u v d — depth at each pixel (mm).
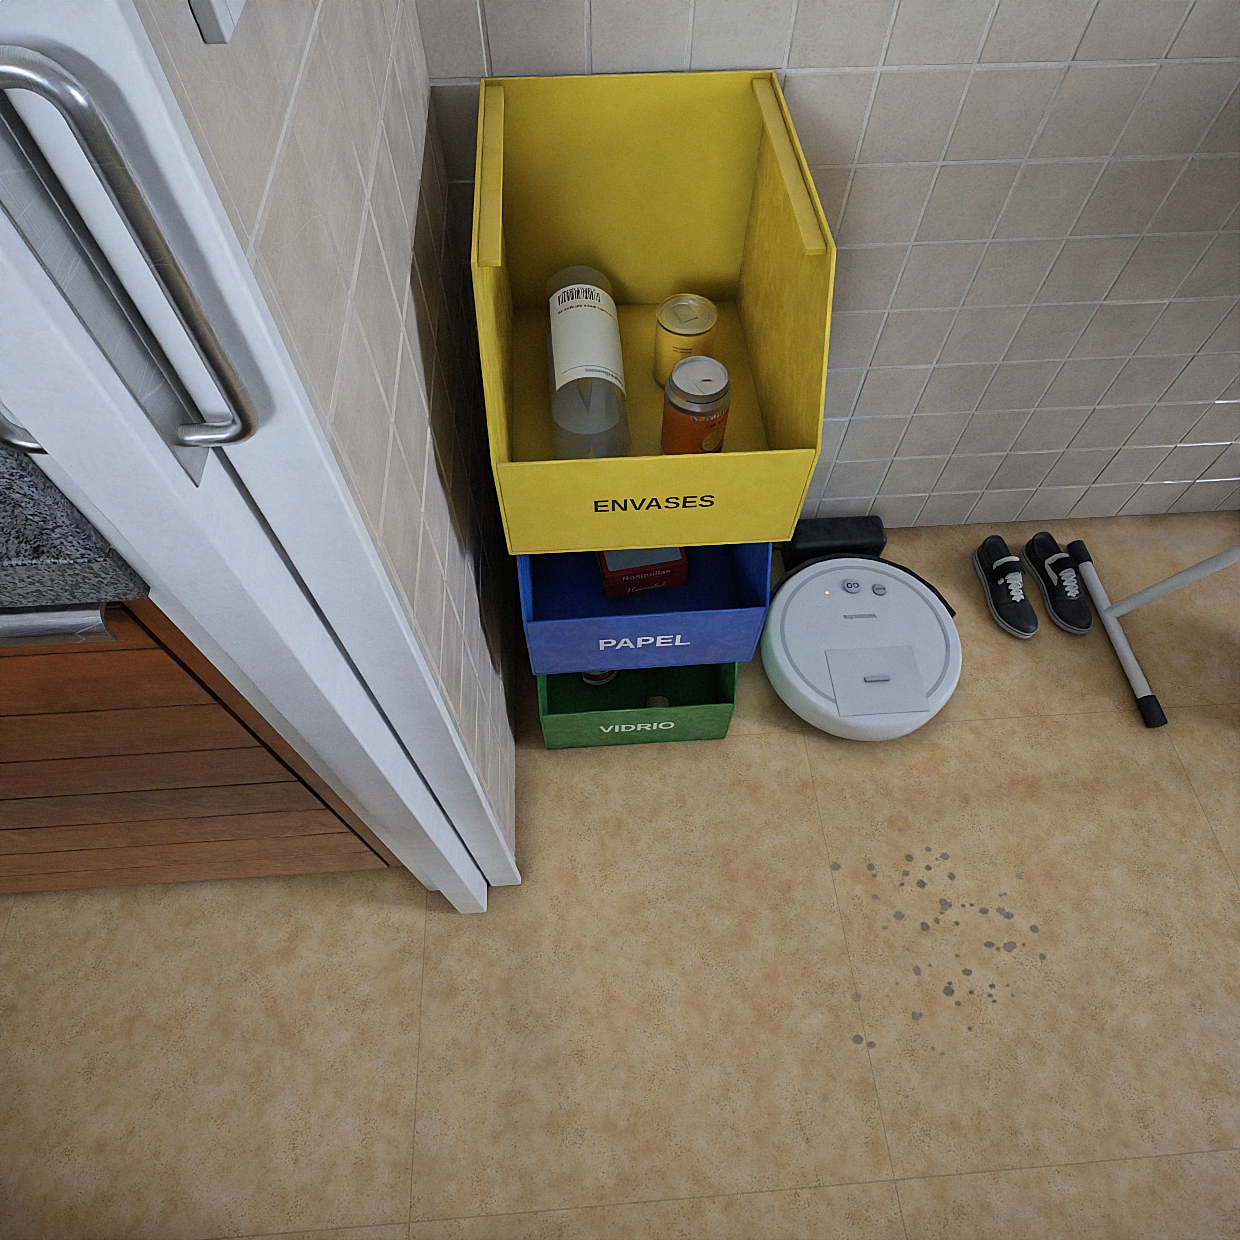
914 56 793
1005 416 1254
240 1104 1007
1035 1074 1029
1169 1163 979
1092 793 1227
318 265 397
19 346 259
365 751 578
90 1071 1024
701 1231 942
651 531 773
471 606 864
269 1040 1044
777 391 810
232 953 1100
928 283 1028
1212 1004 1073
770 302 819
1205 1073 1030
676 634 957
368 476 470
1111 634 1356
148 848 911
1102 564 1455
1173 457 1372
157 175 251
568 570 1103
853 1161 979
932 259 997
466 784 763
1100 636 1375
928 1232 942
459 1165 975
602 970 1091
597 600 1077
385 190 558
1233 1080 1026
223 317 297
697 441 789
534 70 780
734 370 927
